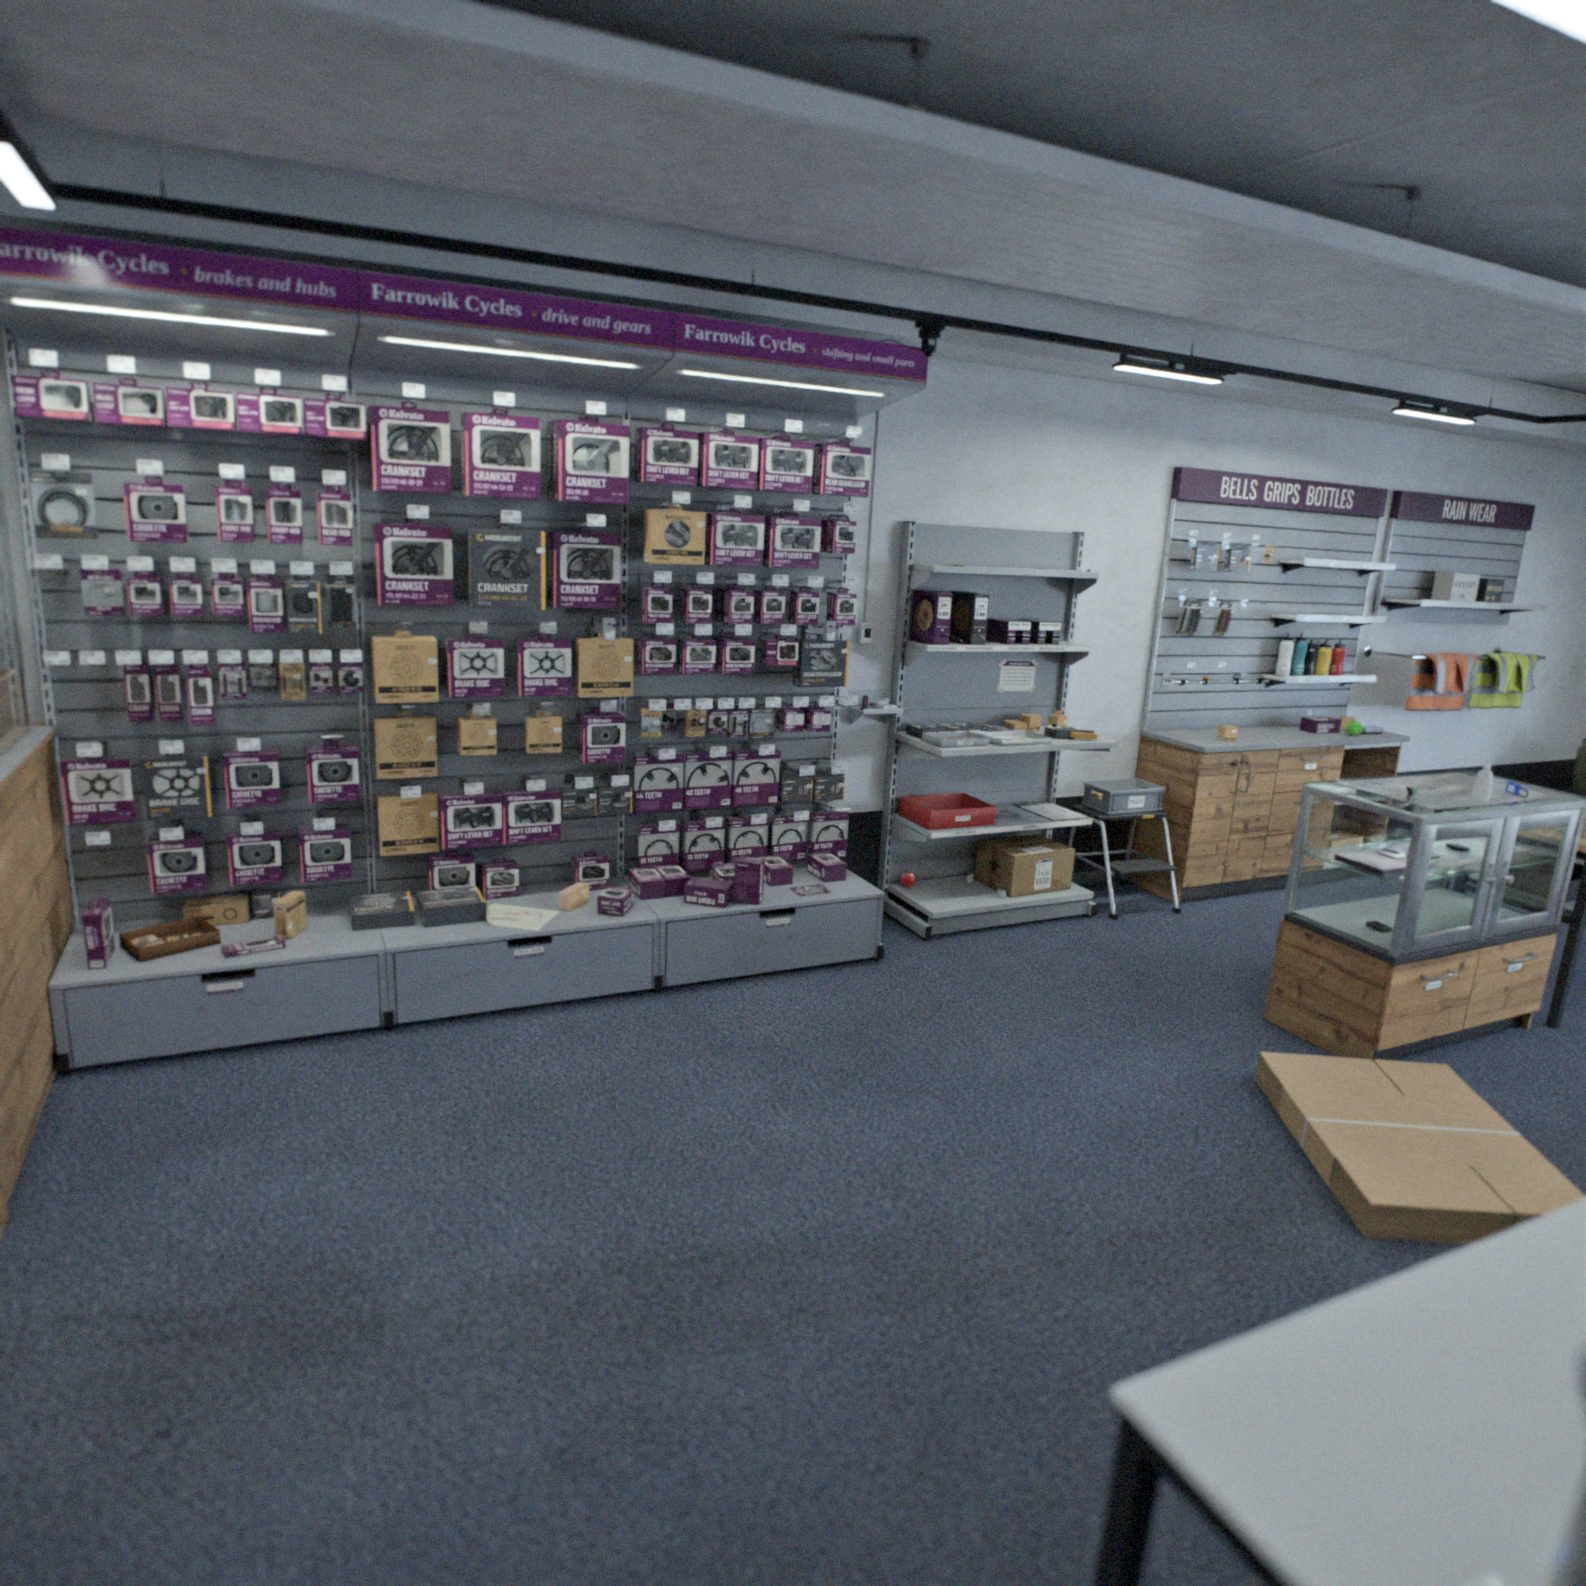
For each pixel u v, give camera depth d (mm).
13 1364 2241
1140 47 2255
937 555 4955
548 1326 2455
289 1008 3628
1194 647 5779
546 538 4146
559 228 3640
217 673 3768
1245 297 3458
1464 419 5107
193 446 3571
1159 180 2548
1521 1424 1378
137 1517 1918
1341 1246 2886
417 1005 3819
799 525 4375
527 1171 3038
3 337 3281
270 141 2433
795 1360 2395
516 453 3878
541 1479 2056
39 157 2999
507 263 3598
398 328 3289
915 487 4858
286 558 3775
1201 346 4927
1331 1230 2953
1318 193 3099
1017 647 5024
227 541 3529
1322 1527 1218
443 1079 3506
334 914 4005
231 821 3903
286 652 3635
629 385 3992
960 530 4976
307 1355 2325
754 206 2778
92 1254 2591
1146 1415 1371
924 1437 2204
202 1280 2530
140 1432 2099
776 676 4711
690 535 4190
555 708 4322
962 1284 2670
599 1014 4031
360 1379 2269
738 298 3961
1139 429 5317
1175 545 5551
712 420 4311
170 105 2227
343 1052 3641
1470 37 2106
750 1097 3502
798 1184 3048
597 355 3608
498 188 2726
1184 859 5567
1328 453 5911
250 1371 2270
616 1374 2326
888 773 5129
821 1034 3968
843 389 4099
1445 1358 1491
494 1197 2913
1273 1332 1530
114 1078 3389
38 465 3408
